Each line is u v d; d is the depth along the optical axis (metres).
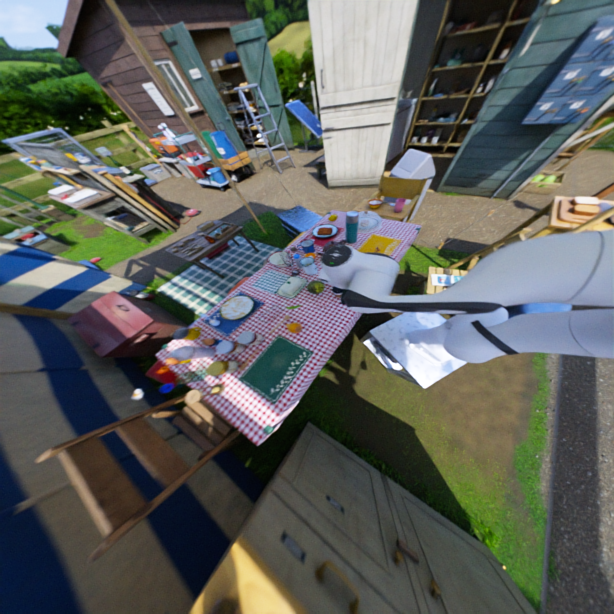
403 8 1.380
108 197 2.080
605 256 0.141
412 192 1.348
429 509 0.808
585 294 0.157
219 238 1.707
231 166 3.278
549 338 0.287
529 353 1.214
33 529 0.499
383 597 0.413
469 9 2.158
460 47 2.410
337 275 0.344
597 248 0.144
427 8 2.268
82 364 1.179
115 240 2.829
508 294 0.187
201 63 2.513
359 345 1.383
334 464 0.796
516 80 1.481
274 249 2.216
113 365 1.300
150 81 2.721
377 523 0.601
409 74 2.815
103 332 1.264
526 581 0.728
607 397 1.034
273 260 1.026
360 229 1.094
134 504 0.475
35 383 0.923
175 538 0.606
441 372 0.681
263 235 2.348
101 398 1.028
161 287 2.043
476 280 0.203
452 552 0.633
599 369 1.116
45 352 1.116
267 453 1.063
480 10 2.134
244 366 0.693
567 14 1.181
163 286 2.049
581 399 1.042
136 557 0.529
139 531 0.581
